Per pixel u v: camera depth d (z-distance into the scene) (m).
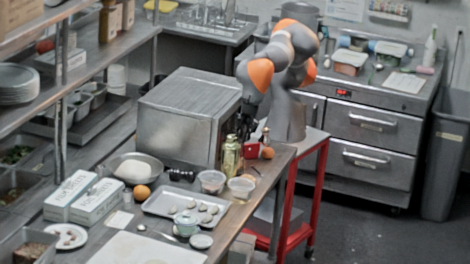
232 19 6.232
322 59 5.789
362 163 5.620
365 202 6.000
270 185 4.164
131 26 4.539
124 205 3.837
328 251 5.396
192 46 6.585
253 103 4.093
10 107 3.539
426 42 5.789
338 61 5.537
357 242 5.520
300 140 4.852
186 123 4.083
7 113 3.485
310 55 4.365
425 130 5.713
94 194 3.778
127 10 4.461
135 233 3.670
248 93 4.078
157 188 4.034
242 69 4.080
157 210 3.854
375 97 5.438
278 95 4.770
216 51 6.535
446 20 5.892
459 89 5.929
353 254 5.389
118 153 4.314
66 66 3.758
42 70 3.864
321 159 5.031
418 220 5.837
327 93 5.533
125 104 4.709
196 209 3.892
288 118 4.798
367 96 5.453
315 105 5.559
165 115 4.104
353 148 5.604
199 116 4.047
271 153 4.378
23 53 4.014
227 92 4.308
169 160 4.184
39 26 3.432
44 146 4.287
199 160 4.129
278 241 5.018
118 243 3.565
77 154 4.258
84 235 3.582
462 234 5.716
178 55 6.650
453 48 5.943
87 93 4.645
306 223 5.236
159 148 4.178
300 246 5.421
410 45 5.998
